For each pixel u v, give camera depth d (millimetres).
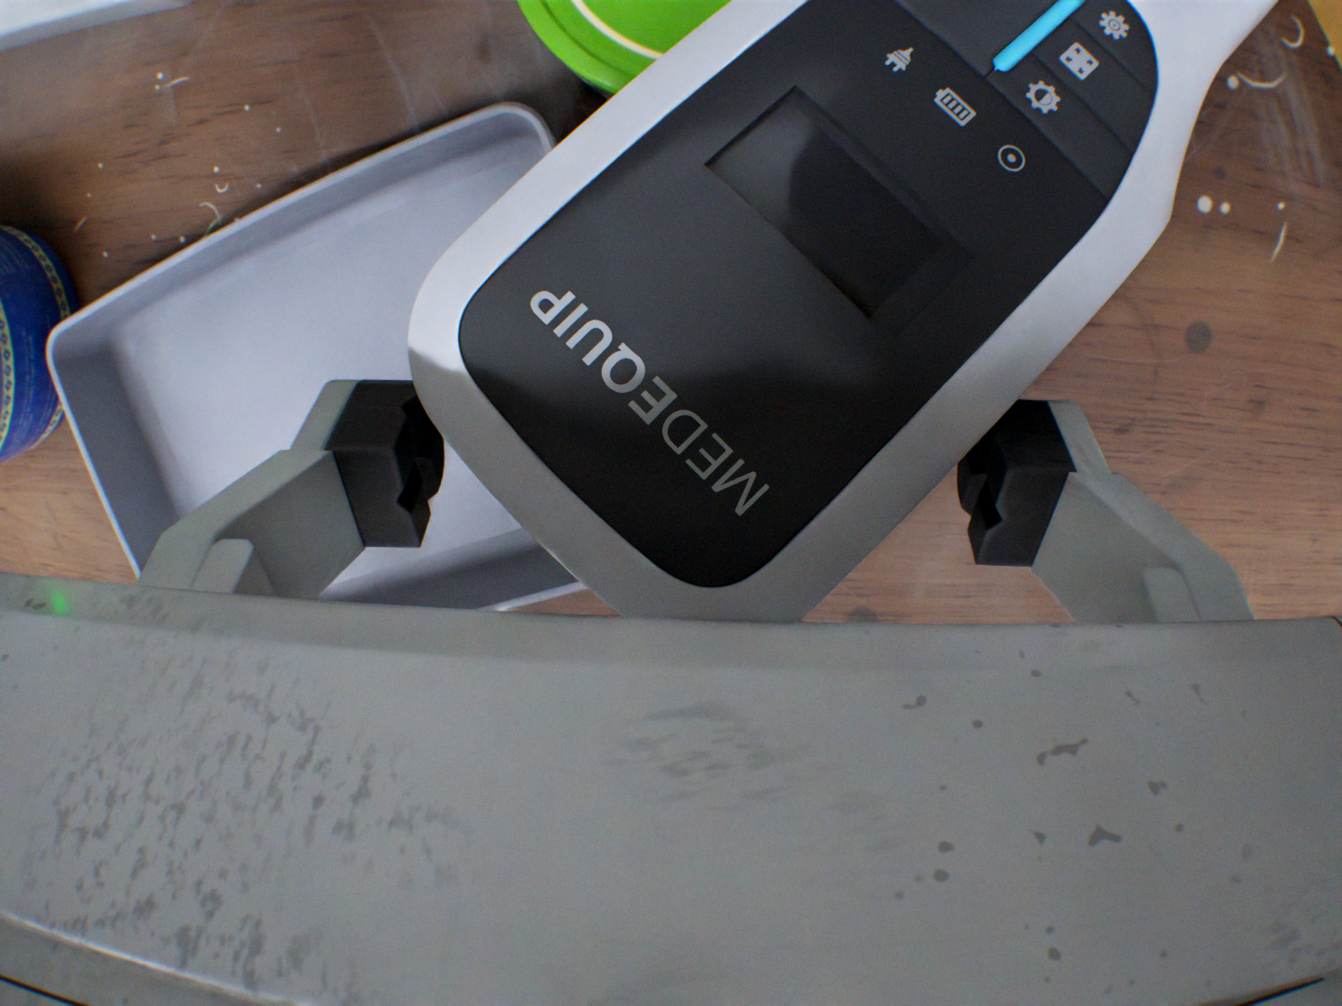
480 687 70
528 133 245
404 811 62
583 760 65
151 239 270
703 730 67
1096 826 60
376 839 60
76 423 254
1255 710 66
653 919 56
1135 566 96
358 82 250
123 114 253
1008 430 108
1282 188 242
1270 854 56
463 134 225
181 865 57
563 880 58
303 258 267
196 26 242
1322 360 262
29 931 52
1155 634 74
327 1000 51
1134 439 279
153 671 69
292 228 257
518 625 75
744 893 58
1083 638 73
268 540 101
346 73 249
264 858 58
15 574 79
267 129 256
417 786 63
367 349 277
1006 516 108
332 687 69
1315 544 287
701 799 63
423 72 249
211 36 244
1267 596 296
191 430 289
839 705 69
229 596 78
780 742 66
